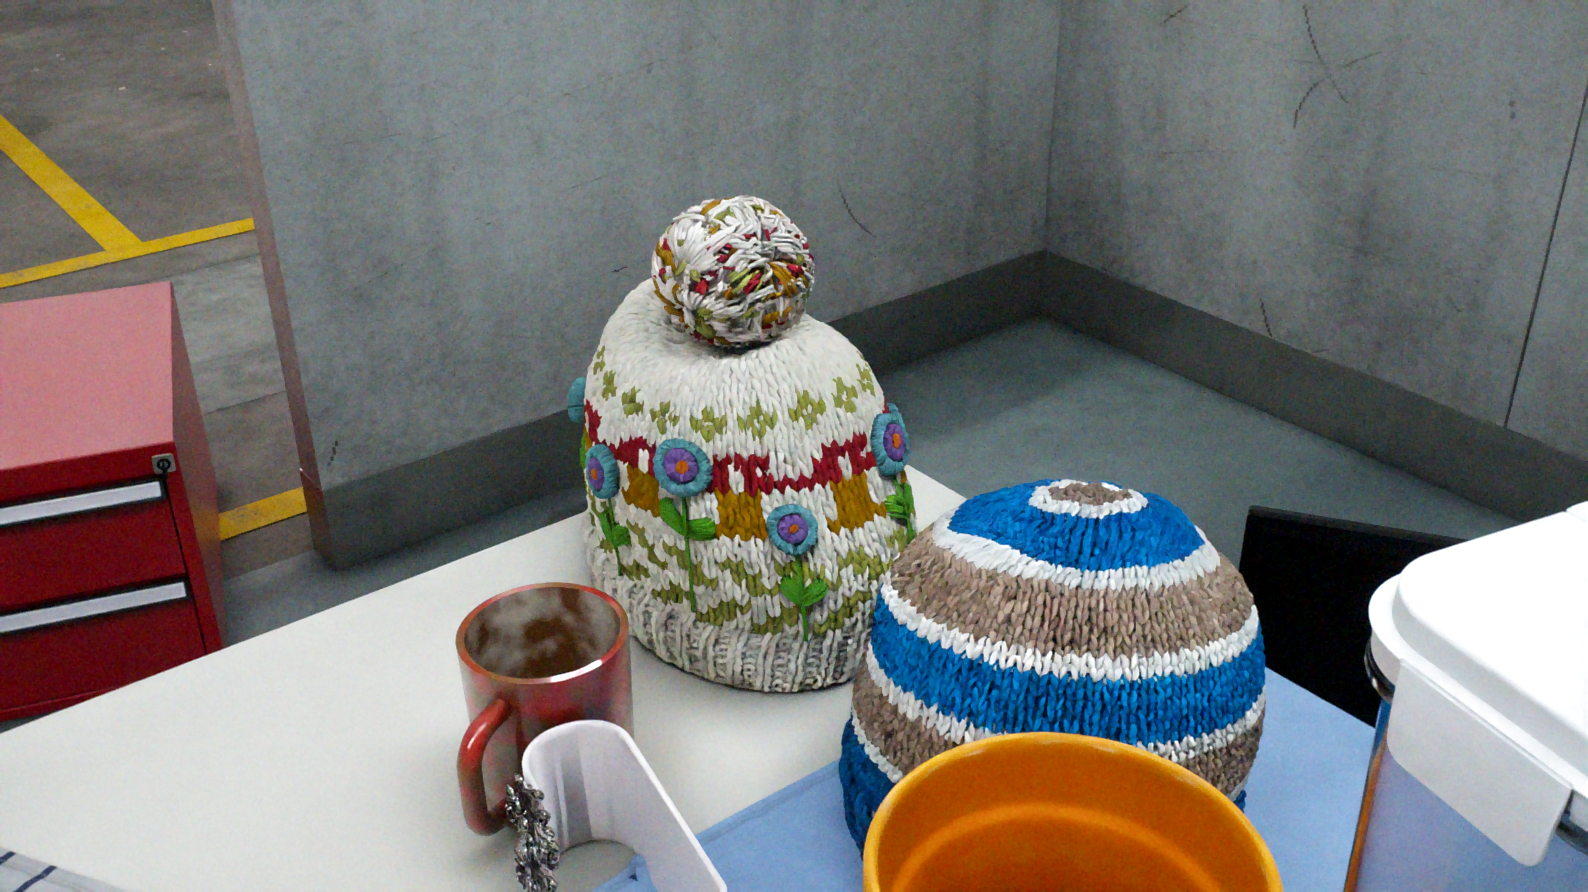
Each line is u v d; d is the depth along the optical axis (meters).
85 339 2.126
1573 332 2.187
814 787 0.743
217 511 2.380
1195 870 0.557
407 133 2.064
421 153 2.088
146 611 1.949
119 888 0.687
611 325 0.826
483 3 2.062
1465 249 2.281
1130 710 0.593
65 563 1.882
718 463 0.756
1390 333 2.429
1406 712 0.387
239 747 0.774
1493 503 2.369
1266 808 0.726
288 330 2.081
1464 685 0.375
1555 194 2.147
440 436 2.280
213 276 3.271
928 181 2.723
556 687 0.670
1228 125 2.556
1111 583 0.603
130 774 0.757
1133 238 2.801
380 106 2.026
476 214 2.177
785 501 0.756
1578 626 0.380
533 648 0.747
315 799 0.740
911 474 1.014
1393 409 2.463
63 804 0.738
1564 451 2.252
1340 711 0.788
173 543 1.921
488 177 2.167
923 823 0.566
